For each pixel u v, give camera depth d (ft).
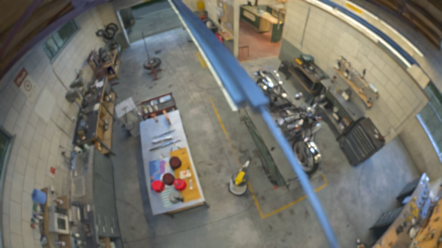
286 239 8.352
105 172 9.913
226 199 10.085
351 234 7.682
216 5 15.777
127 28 29.101
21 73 4.485
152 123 10.117
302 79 13.867
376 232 6.854
